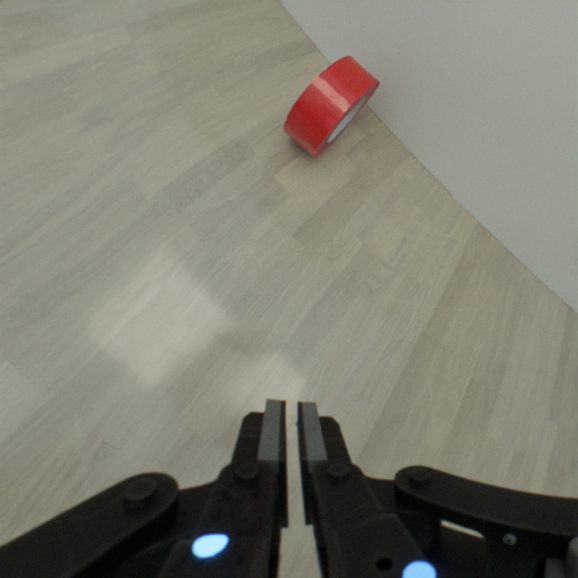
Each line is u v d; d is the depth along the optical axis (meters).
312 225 0.299
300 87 0.361
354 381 0.241
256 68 0.313
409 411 0.261
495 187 0.458
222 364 0.156
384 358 0.281
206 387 0.133
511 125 0.389
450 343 0.354
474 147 0.427
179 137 0.206
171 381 0.113
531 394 0.397
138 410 0.080
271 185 0.279
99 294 0.095
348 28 0.375
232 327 0.181
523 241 0.510
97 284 0.097
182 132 0.210
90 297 0.089
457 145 0.435
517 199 0.458
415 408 0.268
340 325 0.266
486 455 0.283
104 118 0.137
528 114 0.373
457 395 0.315
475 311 0.413
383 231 0.369
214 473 0.094
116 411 0.068
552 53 0.320
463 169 0.457
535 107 0.364
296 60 0.371
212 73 0.258
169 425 0.092
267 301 0.221
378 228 0.366
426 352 0.322
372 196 0.381
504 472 0.279
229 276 0.202
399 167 0.441
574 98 0.342
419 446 0.240
